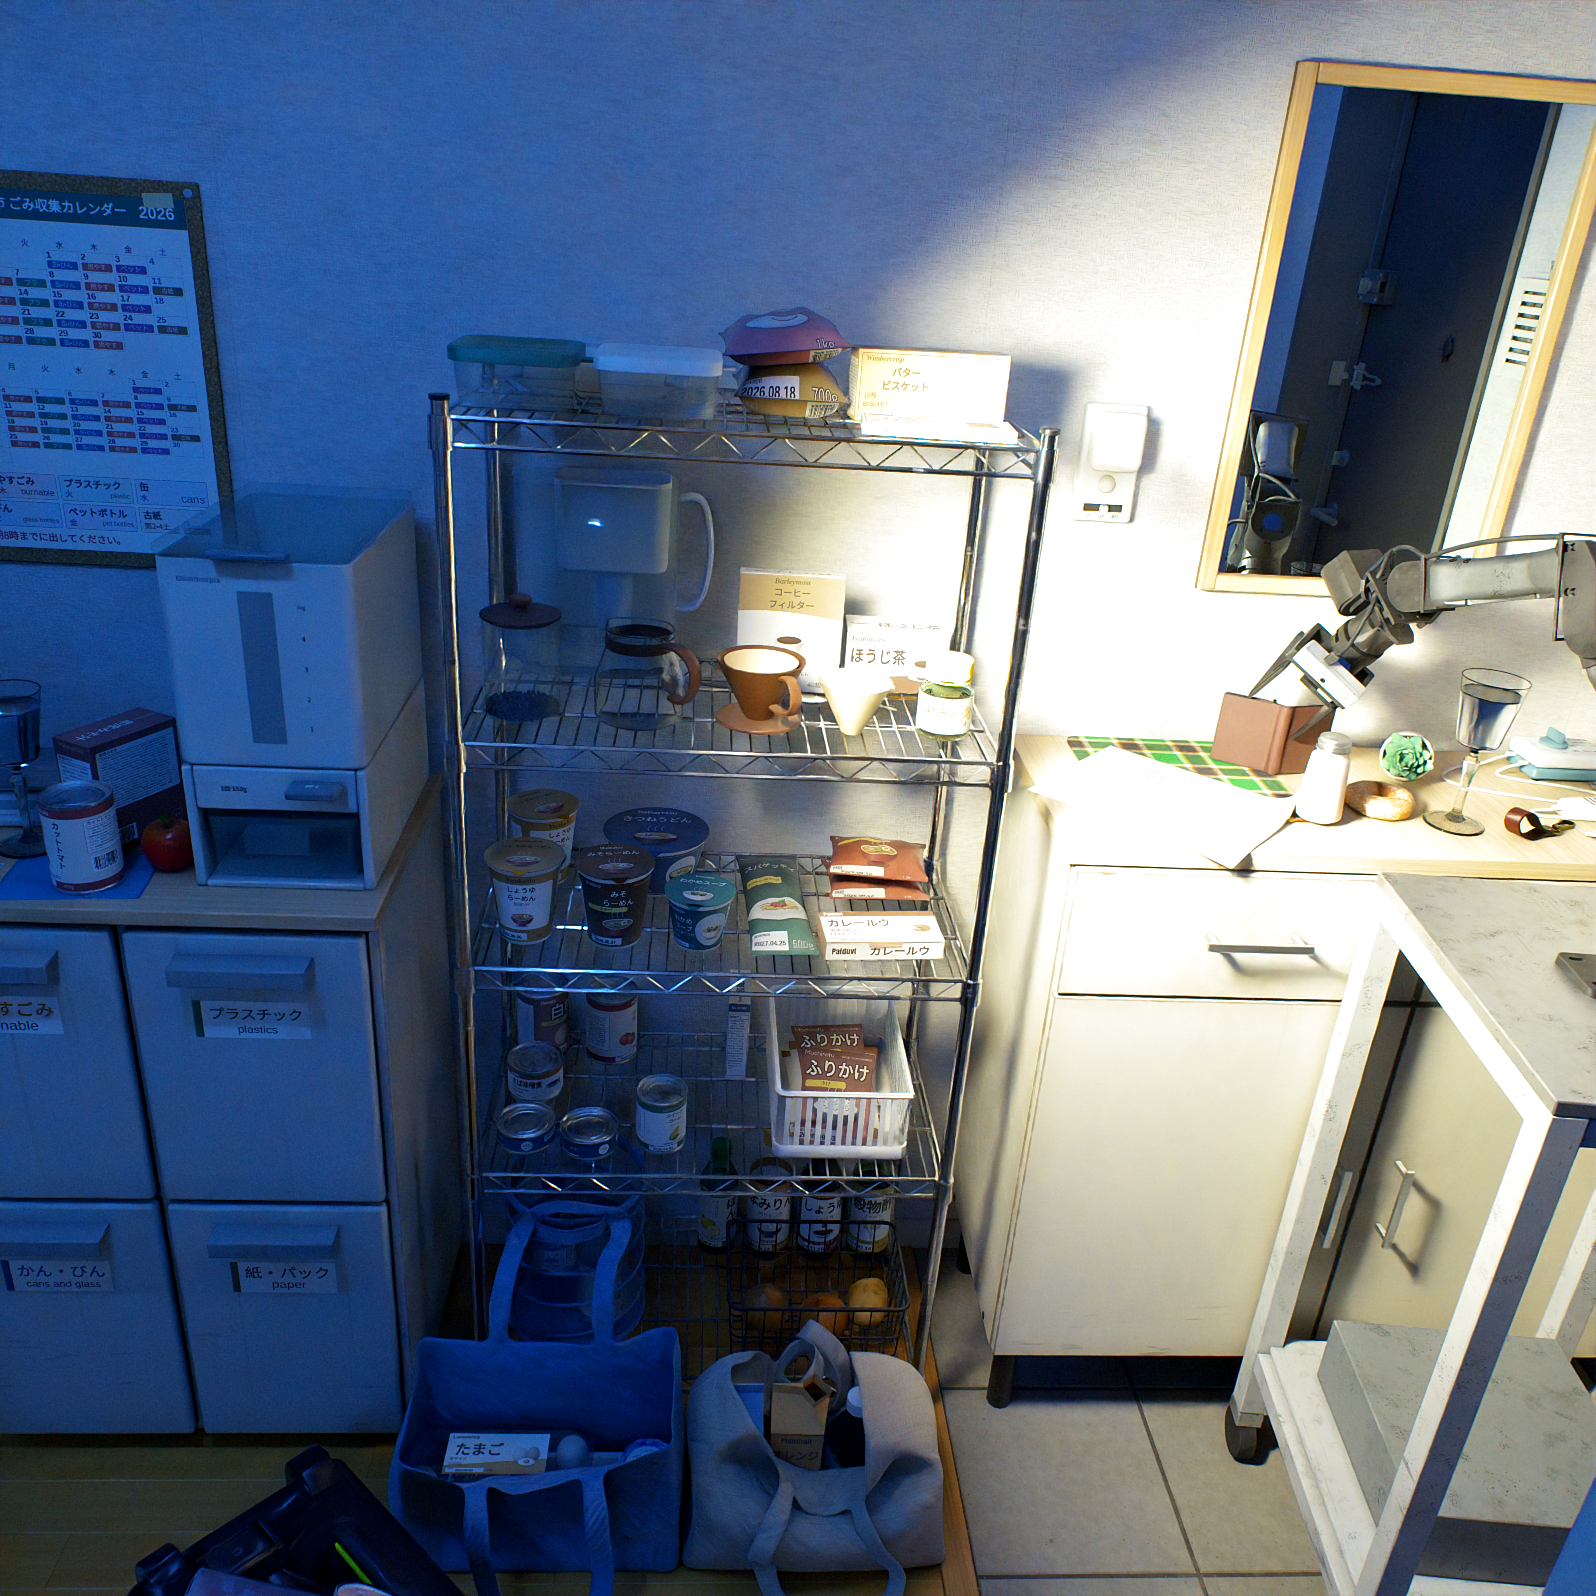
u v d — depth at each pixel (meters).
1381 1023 1.662
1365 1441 1.620
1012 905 1.836
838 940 1.635
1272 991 1.633
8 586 1.720
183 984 1.463
